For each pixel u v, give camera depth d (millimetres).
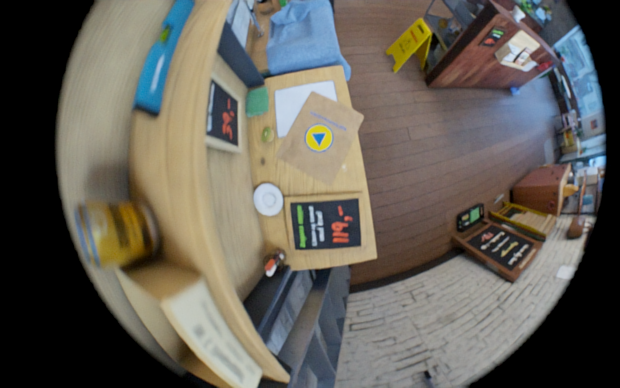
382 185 1506
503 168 1511
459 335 320
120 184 104
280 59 709
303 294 886
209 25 159
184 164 126
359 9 1913
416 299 871
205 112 150
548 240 404
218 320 83
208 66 154
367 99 1652
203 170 136
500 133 1599
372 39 1799
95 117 59
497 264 669
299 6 757
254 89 684
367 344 535
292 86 702
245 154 610
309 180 634
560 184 531
